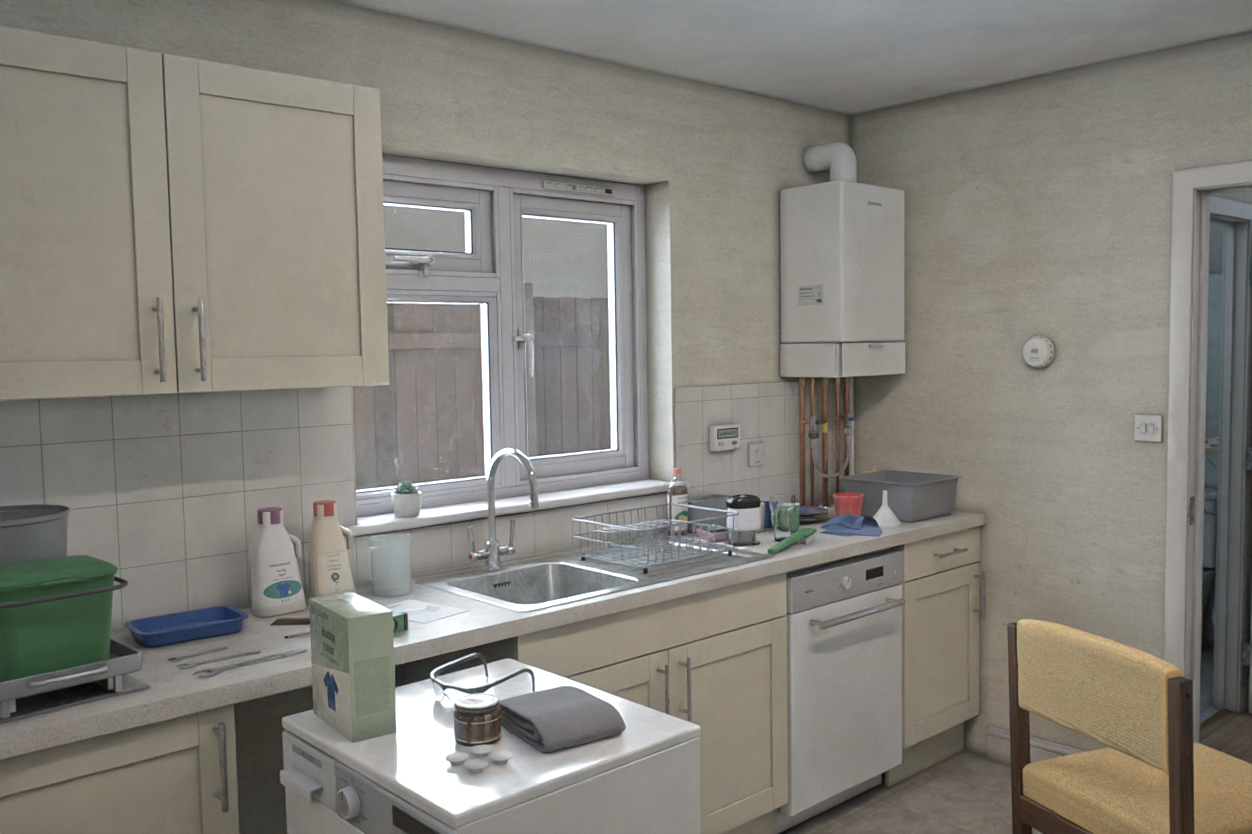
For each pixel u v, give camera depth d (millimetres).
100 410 2422
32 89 2034
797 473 4114
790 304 3971
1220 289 5250
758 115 3894
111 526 2448
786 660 3209
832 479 4264
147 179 2174
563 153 3297
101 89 2115
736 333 3861
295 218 2396
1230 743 4057
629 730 1930
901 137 4092
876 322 3942
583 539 3402
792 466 4092
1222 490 4371
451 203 3199
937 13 2960
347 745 1882
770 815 3287
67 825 1887
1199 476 3409
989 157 3829
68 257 2088
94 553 2426
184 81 2215
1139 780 2606
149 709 1945
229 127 2289
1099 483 3604
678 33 3106
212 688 2022
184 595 2565
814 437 3984
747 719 3110
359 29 2822
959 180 3922
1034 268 3729
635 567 2973
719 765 3036
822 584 3300
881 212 3936
